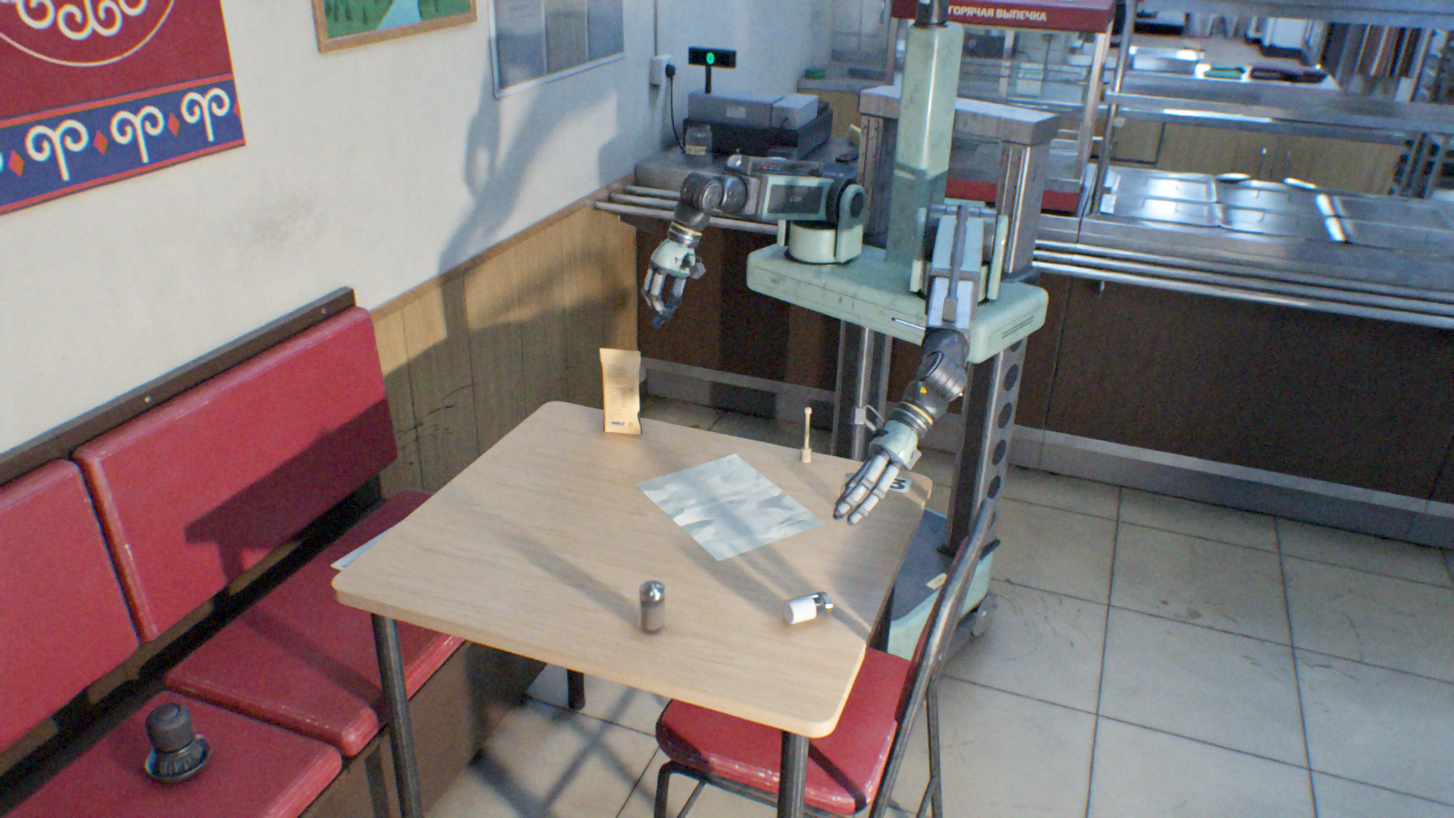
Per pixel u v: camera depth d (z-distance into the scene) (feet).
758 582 5.526
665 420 12.425
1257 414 10.275
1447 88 19.073
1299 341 9.872
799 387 11.897
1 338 5.215
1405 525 10.447
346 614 6.638
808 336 11.612
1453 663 8.928
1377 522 10.529
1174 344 10.280
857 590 5.488
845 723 5.896
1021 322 7.099
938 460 11.757
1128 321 10.343
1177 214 10.334
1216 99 9.461
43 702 5.424
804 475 6.507
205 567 6.307
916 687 4.907
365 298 7.730
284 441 6.794
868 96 7.767
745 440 6.881
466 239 8.798
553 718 8.078
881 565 5.690
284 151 6.734
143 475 5.837
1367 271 9.426
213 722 5.789
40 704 5.410
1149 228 9.919
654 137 11.879
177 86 5.878
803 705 4.727
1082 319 10.492
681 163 11.559
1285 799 7.560
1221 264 9.569
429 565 5.581
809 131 11.946
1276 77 15.744
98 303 5.683
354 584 5.420
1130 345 10.431
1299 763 7.871
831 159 11.893
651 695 8.329
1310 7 9.055
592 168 10.639
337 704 5.936
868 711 5.985
